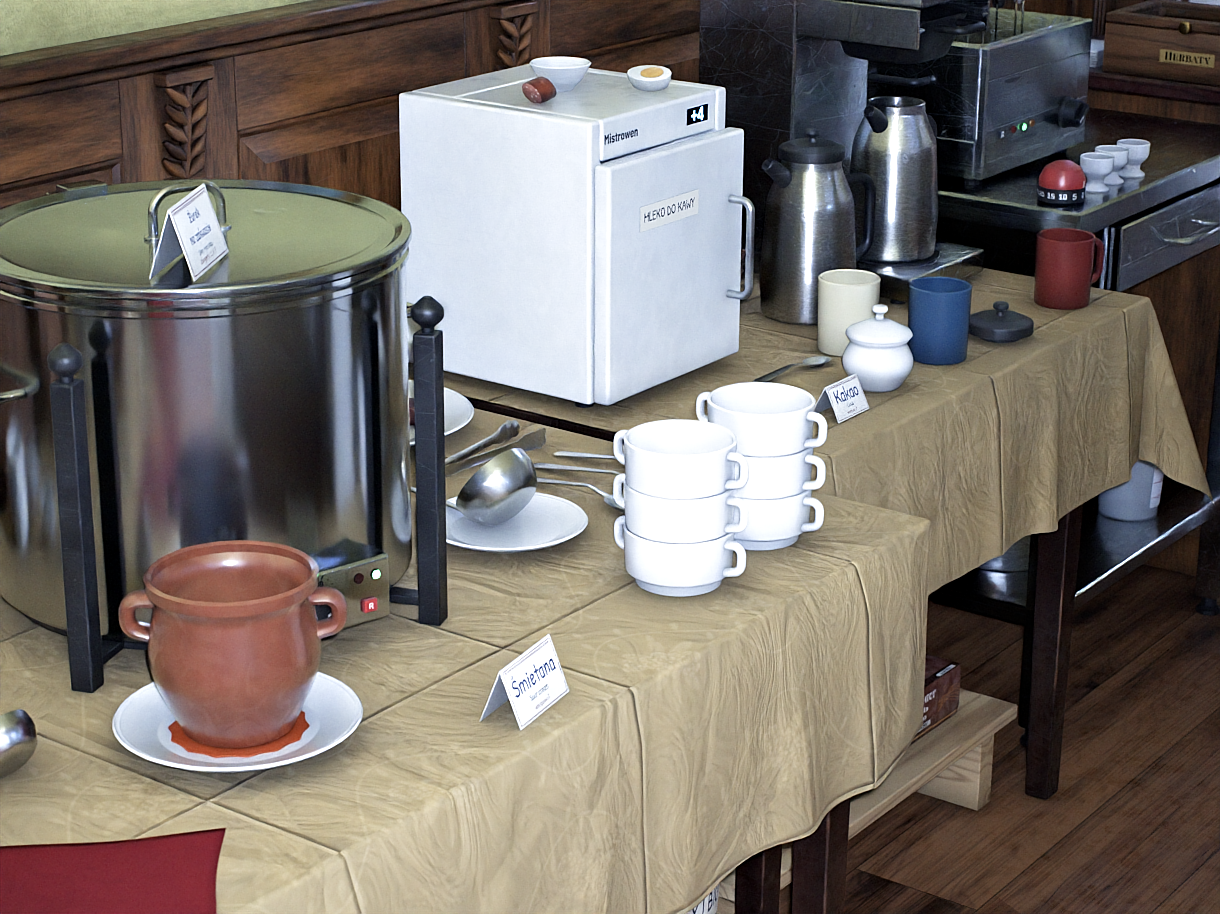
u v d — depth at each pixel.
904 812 3.616
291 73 2.964
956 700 3.571
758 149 3.458
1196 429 4.355
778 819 2.418
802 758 2.425
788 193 3.253
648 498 2.366
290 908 1.862
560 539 2.494
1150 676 4.076
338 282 2.169
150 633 2.047
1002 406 3.102
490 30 3.252
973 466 3.067
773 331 3.267
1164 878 3.436
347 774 2.039
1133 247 3.671
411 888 1.968
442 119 2.942
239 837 1.935
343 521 2.244
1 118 2.621
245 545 2.116
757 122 3.447
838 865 2.715
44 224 2.320
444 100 2.936
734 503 2.377
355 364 2.212
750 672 2.343
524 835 2.087
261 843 1.926
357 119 3.087
